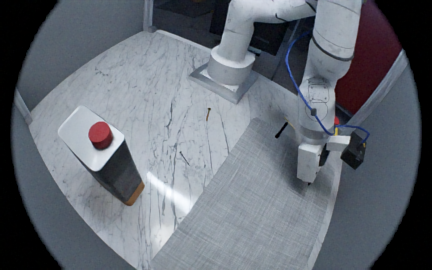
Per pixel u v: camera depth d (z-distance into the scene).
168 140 0.449
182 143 0.452
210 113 0.521
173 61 0.626
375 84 1.365
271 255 0.330
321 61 0.245
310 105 0.299
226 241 0.339
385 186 0.248
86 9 0.398
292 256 0.331
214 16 2.192
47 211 0.149
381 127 0.357
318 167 0.370
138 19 0.662
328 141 0.335
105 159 0.200
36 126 0.371
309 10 0.339
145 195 0.364
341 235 0.306
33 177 0.179
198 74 0.580
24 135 0.260
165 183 0.389
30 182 0.153
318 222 0.387
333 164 0.504
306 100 0.300
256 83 0.637
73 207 0.298
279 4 0.399
